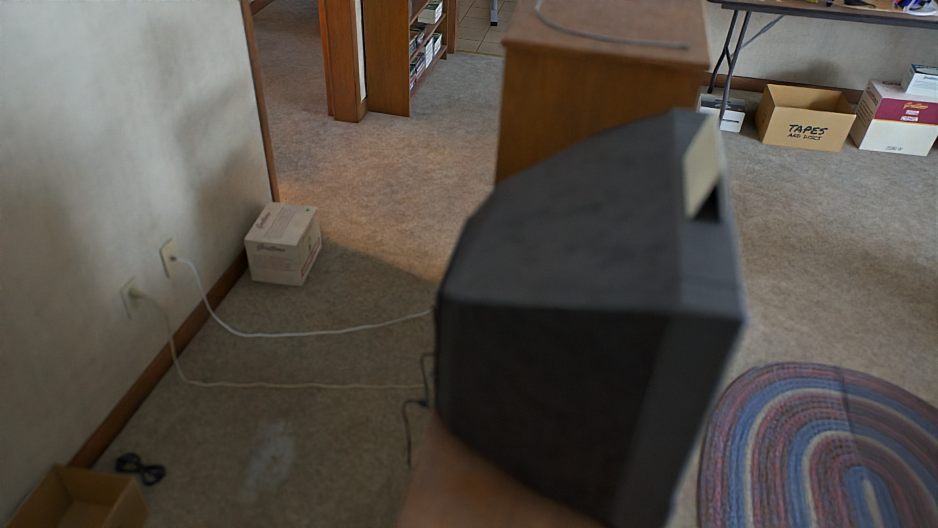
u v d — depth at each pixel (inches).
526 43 62.26
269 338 95.21
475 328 47.57
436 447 56.30
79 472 70.65
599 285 41.13
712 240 42.21
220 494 76.12
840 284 110.74
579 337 41.74
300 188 125.58
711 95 154.75
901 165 142.47
